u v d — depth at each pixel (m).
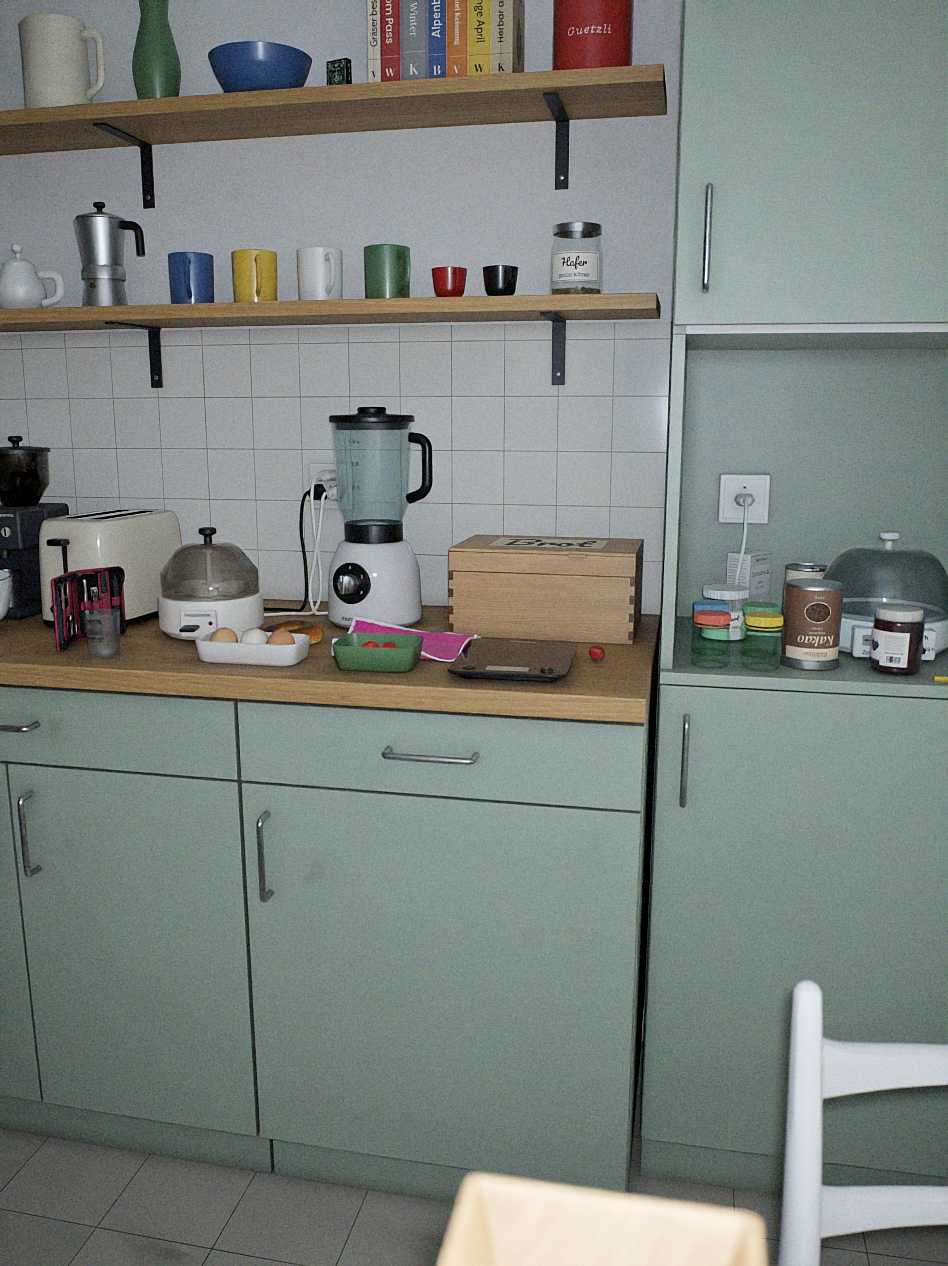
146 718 1.576
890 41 1.300
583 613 1.712
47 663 1.576
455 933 1.542
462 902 1.529
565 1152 1.580
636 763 1.431
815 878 1.542
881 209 1.342
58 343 2.090
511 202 1.862
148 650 1.662
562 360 1.888
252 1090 1.677
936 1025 1.549
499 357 1.915
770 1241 1.616
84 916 1.675
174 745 1.576
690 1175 1.741
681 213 1.394
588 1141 1.568
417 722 1.486
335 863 1.560
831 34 1.312
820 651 1.526
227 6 1.894
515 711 1.425
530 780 1.468
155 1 1.800
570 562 1.700
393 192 1.901
